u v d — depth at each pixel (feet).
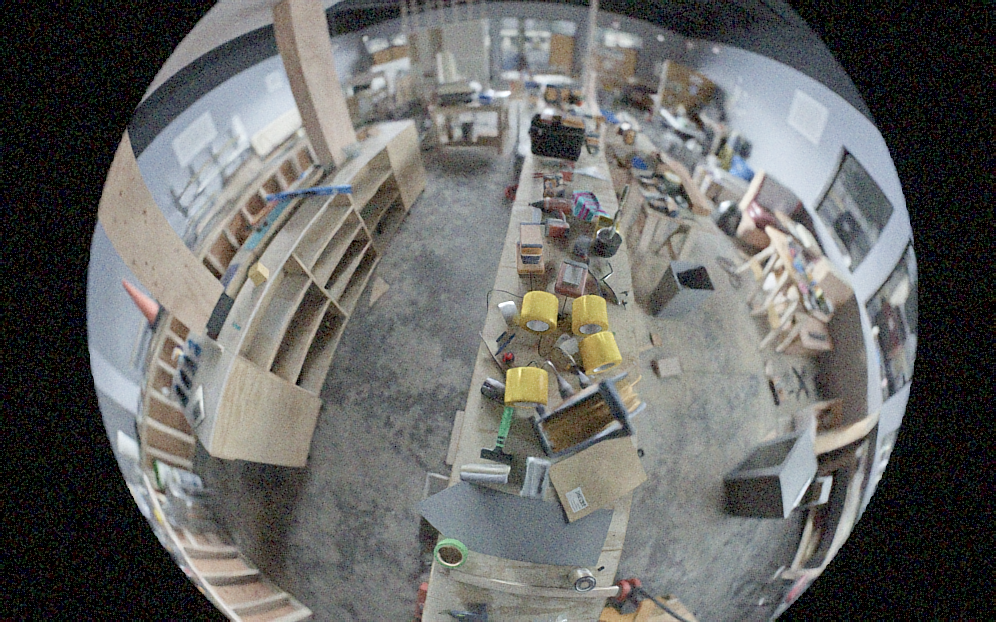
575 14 13.890
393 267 7.755
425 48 15.590
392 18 14.907
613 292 3.326
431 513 2.014
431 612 1.276
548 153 5.111
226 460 3.903
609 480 2.148
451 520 1.983
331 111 4.629
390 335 6.520
